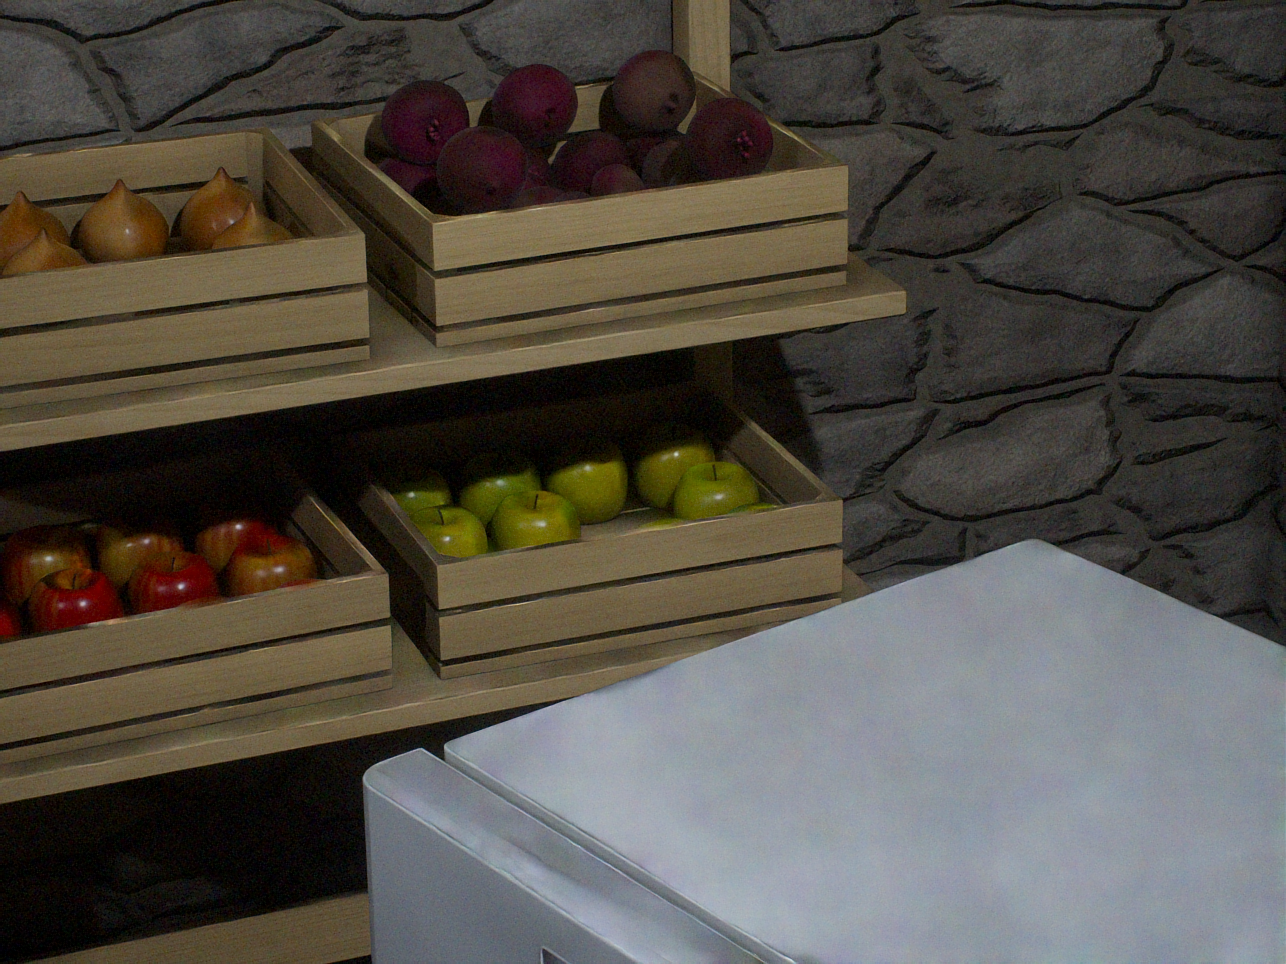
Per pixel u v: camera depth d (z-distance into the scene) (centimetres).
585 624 273.9
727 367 308.7
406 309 265.9
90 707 259.9
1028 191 319.5
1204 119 324.0
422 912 216.2
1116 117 320.3
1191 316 331.2
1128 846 209.4
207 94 286.4
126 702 261.0
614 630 275.1
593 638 275.3
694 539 274.8
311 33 288.0
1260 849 208.8
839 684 230.9
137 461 295.5
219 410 252.9
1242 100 324.9
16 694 257.3
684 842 210.7
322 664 266.6
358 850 317.1
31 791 257.9
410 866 216.0
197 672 262.5
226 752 262.9
